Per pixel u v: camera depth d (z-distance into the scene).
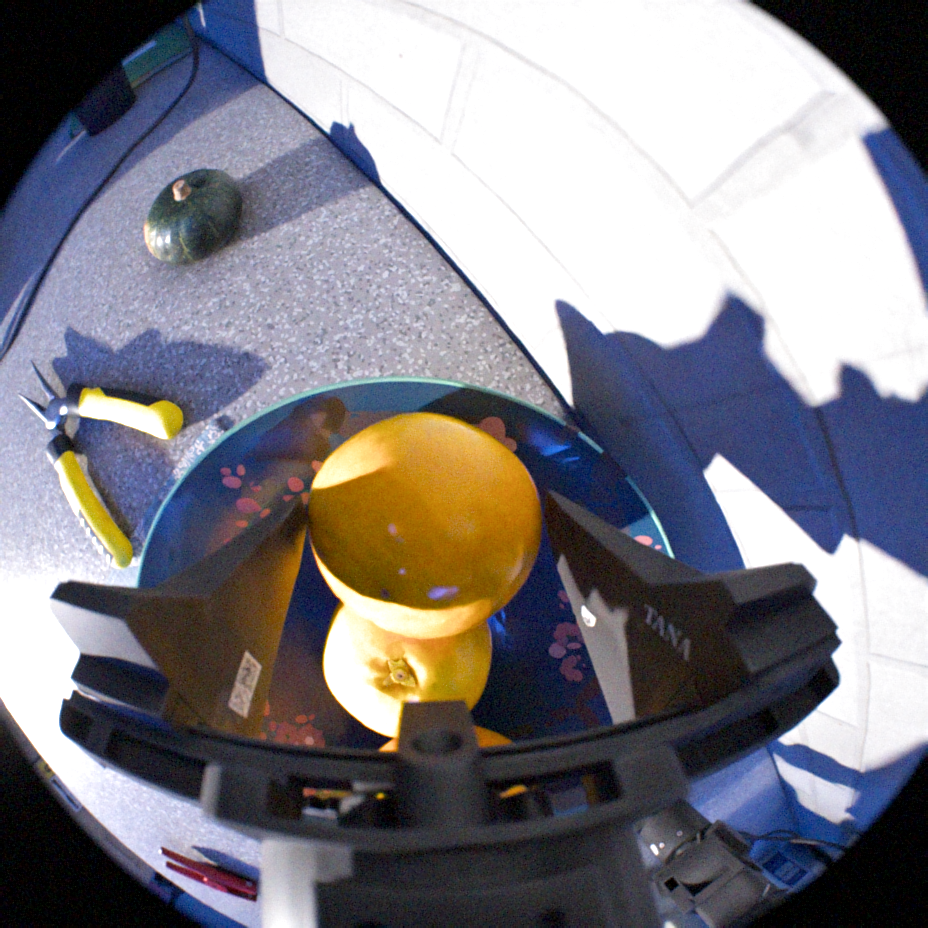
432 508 0.099
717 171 0.072
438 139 0.150
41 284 0.158
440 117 0.136
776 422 0.114
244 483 0.137
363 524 0.099
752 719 0.056
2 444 0.148
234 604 0.074
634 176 0.096
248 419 0.127
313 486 0.117
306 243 0.215
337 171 0.220
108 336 0.182
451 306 0.231
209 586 0.068
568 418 0.242
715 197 0.079
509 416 0.150
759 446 0.128
